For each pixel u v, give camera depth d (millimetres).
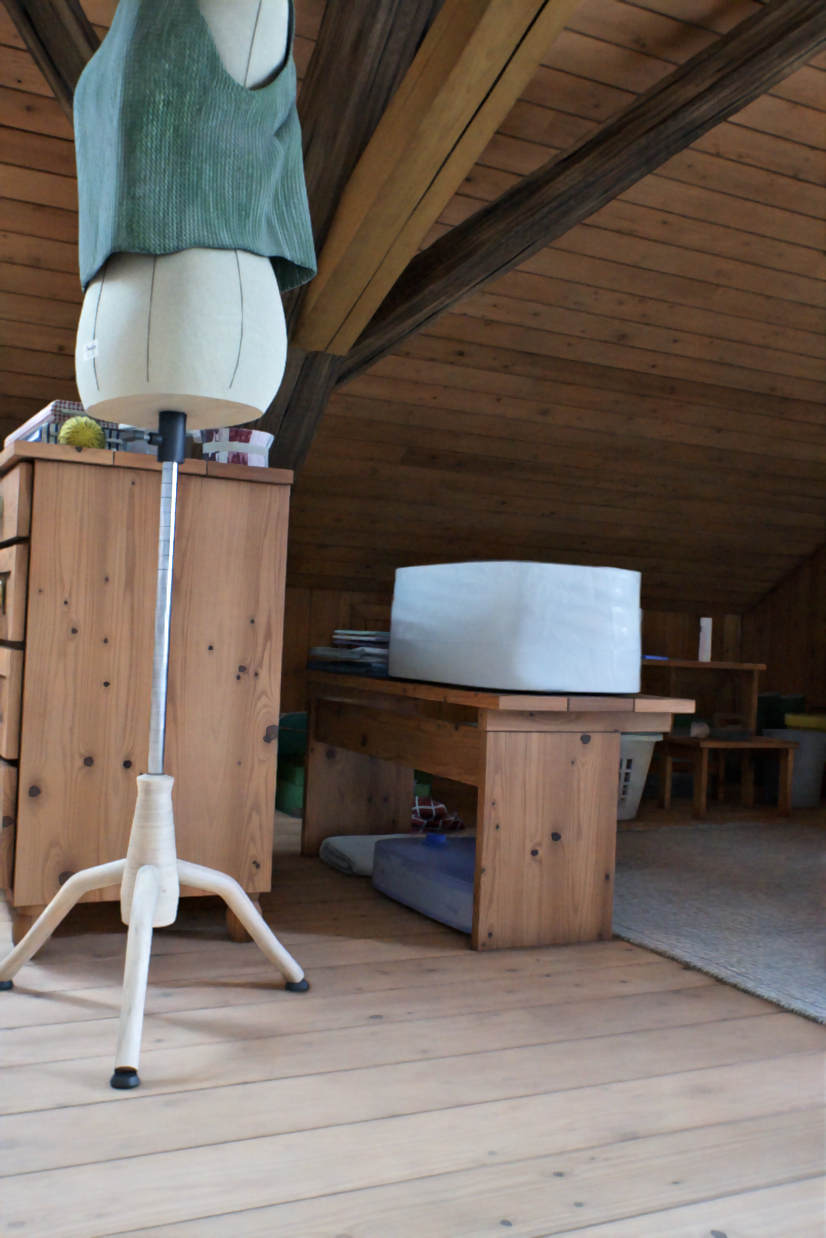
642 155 2581
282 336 1569
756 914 2400
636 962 2017
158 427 1630
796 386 3943
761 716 4912
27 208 2749
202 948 1976
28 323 3051
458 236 2683
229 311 1493
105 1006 1656
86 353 1571
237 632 1992
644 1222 1110
